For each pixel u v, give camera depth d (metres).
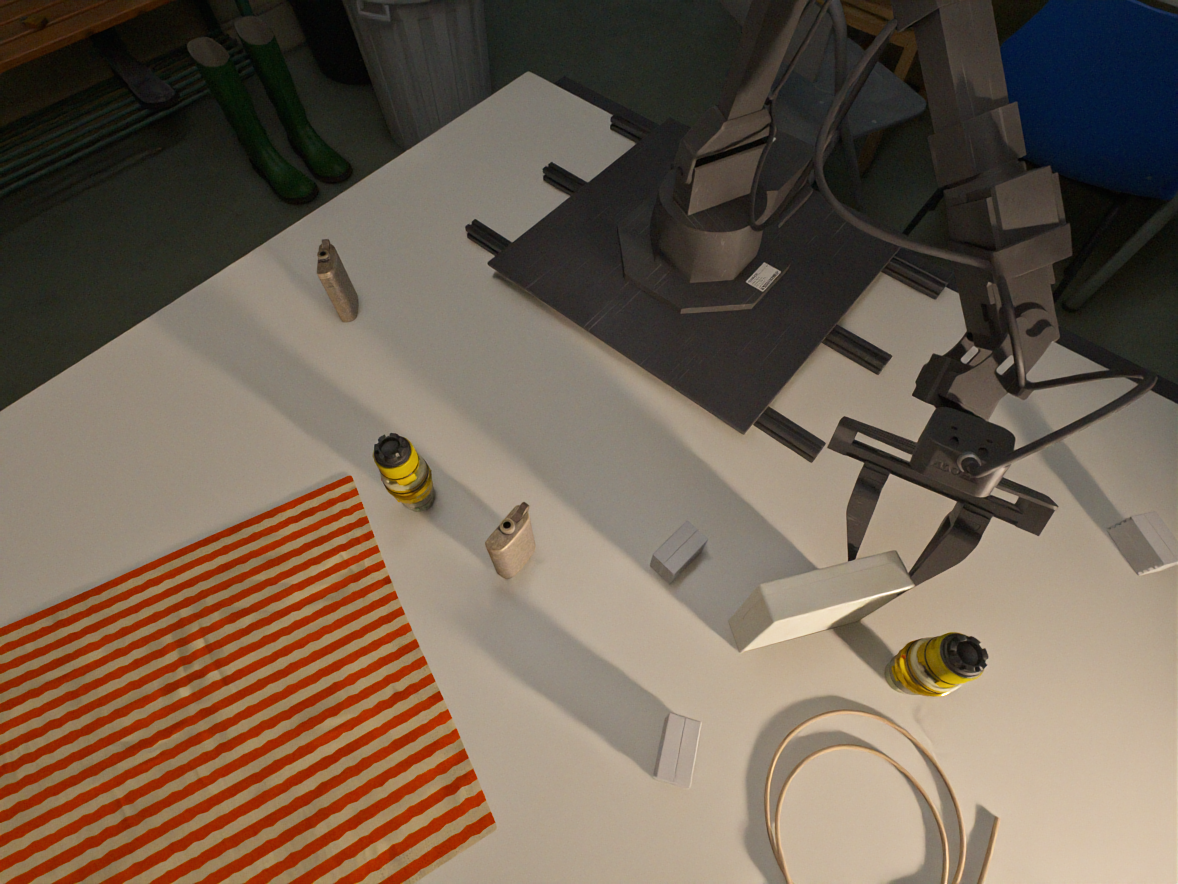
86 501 0.636
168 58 2.111
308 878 0.484
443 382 0.710
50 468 0.654
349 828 0.500
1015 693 0.554
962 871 0.490
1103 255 1.875
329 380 0.710
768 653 0.568
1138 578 0.605
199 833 0.498
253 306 0.762
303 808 0.506
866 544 0.619
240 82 1.771
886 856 0.494
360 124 2.154
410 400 0.698
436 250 0.810
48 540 0.616
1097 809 0.512
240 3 1.869
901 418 0.691
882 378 0.717
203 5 2.069
